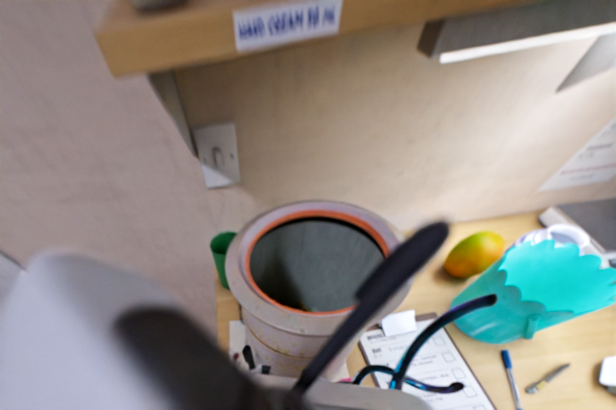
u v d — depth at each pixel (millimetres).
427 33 198
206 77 305
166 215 473
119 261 566
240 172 415
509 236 541
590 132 422
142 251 547
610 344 411
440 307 475
